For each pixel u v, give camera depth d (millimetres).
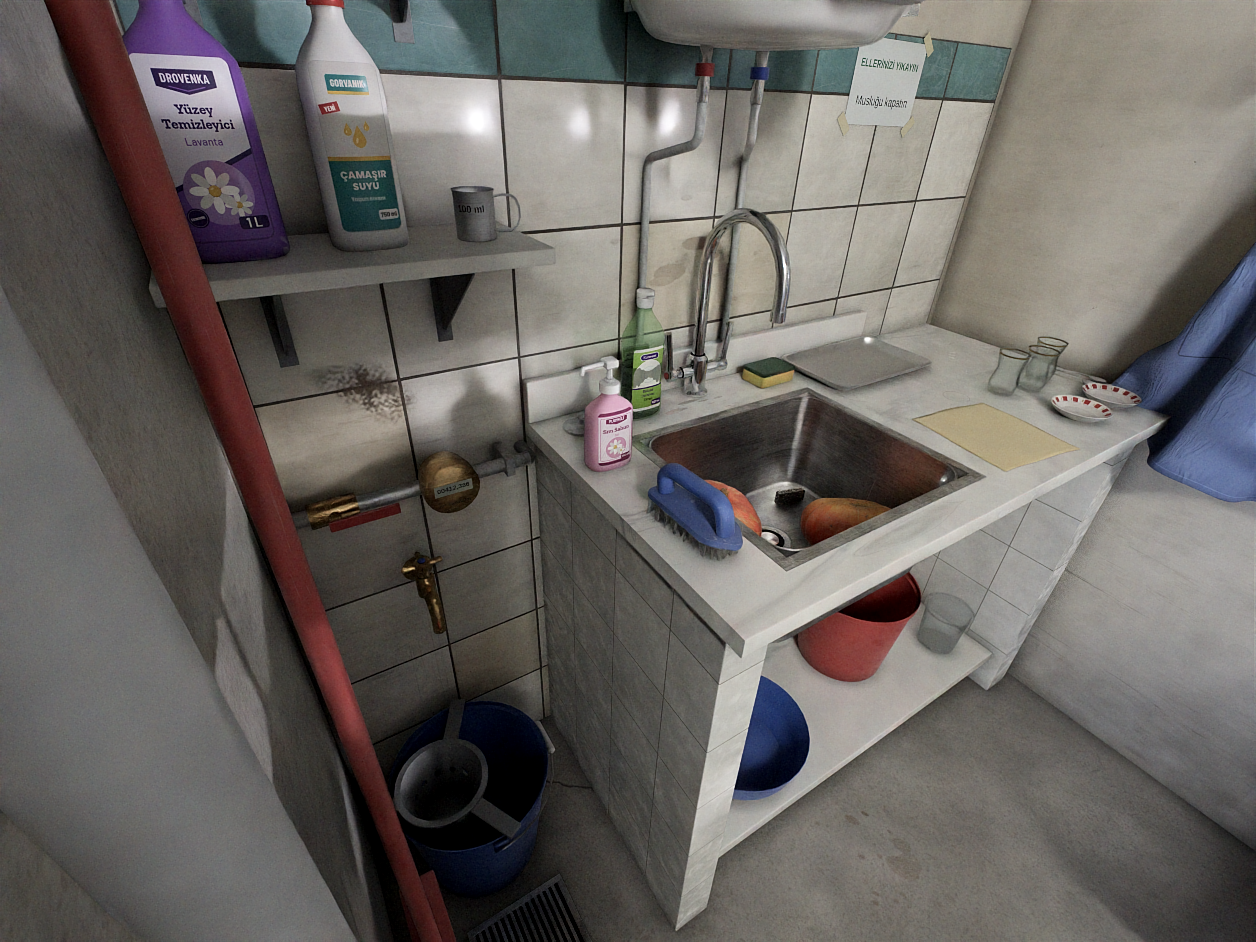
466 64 768
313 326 817
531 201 896
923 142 1289
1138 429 1124
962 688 1670
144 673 66
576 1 802
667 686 892
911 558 799
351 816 1051
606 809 1341
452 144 803
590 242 979
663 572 774
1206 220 1127
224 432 361
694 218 1067
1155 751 1445
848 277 1366
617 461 936
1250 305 1034
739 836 1192
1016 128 1349
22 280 284
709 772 876
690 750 882
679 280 1113
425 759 1172
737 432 1148
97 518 60
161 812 72
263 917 92
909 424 1110
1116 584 1421
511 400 1041
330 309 818
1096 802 1406
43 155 387
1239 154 1068
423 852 1085
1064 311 1364
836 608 958
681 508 798
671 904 1136
